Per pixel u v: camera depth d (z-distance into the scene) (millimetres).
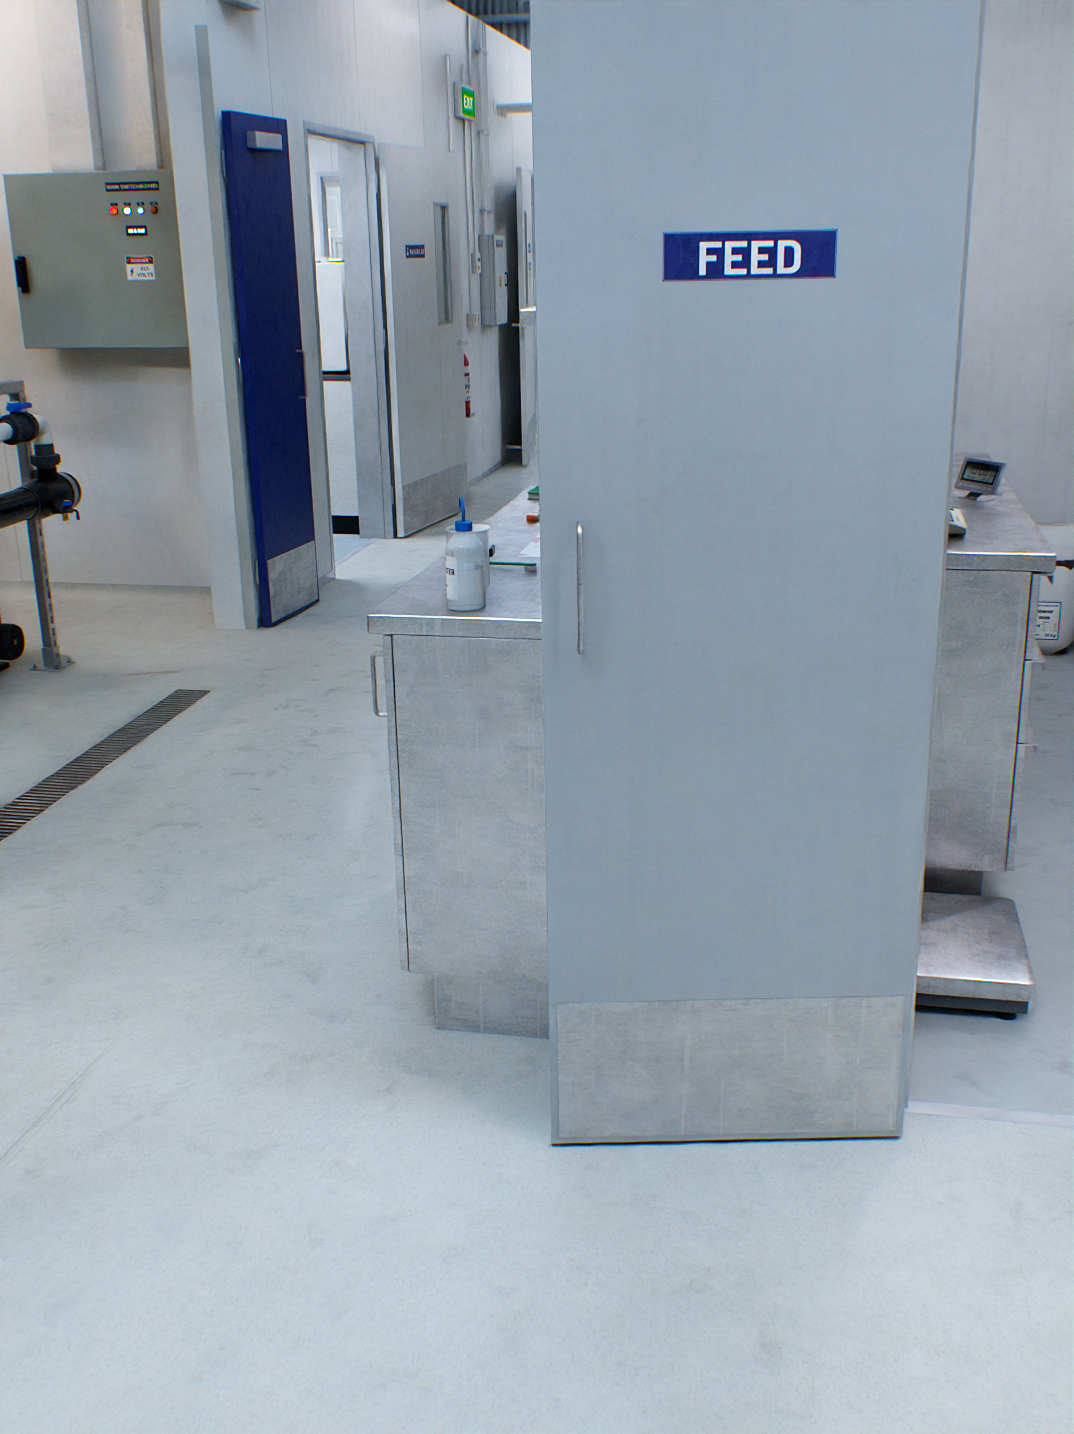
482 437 10079
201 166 5657
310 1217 2438
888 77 2061
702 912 2467
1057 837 3917
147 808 4247
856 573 2285
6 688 5451
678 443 2219
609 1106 2583
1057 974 3191
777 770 2388
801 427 2213
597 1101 2579
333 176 10878
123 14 5945
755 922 2474
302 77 6471
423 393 8187
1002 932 3173
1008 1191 2470
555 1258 2328
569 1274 2291
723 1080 2568
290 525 6332
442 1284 2274
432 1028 3020
